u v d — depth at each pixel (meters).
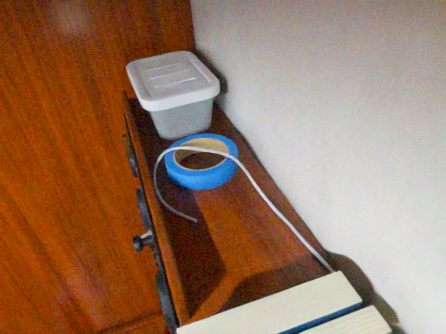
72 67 0.680
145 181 0.461
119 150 0.812
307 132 0.359
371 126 0.261
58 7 0.617
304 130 0.365
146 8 0.661
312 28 0.303
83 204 0.865
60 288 1.000
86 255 0.961
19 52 0.637
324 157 0.339
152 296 1.148
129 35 0.679
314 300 0.294
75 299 1.044
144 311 1.180
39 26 0.624
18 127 0.712
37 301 1.001
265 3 0.376
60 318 1.071
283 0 0.338
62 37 0.645
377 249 0.294
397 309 0.289
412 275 0.260
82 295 1.044
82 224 0.898
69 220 0.878
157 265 0.804
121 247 0.984
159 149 0.570
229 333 0.278
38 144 0.744
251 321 0.284
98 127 0.765
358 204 0.304
